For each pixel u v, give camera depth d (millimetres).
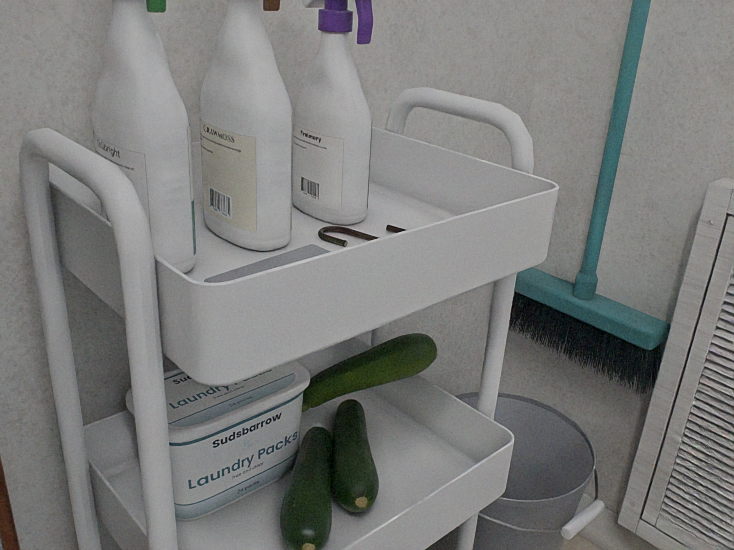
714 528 1013
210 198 657
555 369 1223
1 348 681
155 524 515
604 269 1103
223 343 432
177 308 438
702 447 998
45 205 557
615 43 999
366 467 733
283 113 596
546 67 1092
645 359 1015
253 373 456
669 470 1043
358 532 714
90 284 551
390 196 808
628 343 1103
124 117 528
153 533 518
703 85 923
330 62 664
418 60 925
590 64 1036
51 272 579
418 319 1125
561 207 1134
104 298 534
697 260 934
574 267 1143
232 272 524
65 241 571
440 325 1172
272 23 759
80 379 751
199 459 685
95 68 649
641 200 1028
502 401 1217
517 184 677
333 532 712
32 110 625
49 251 572
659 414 1033
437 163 748
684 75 938
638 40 927
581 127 1072
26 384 711
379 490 772
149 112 521
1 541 707
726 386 953
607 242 1087
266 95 585
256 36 587
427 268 541
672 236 1006
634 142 1014
